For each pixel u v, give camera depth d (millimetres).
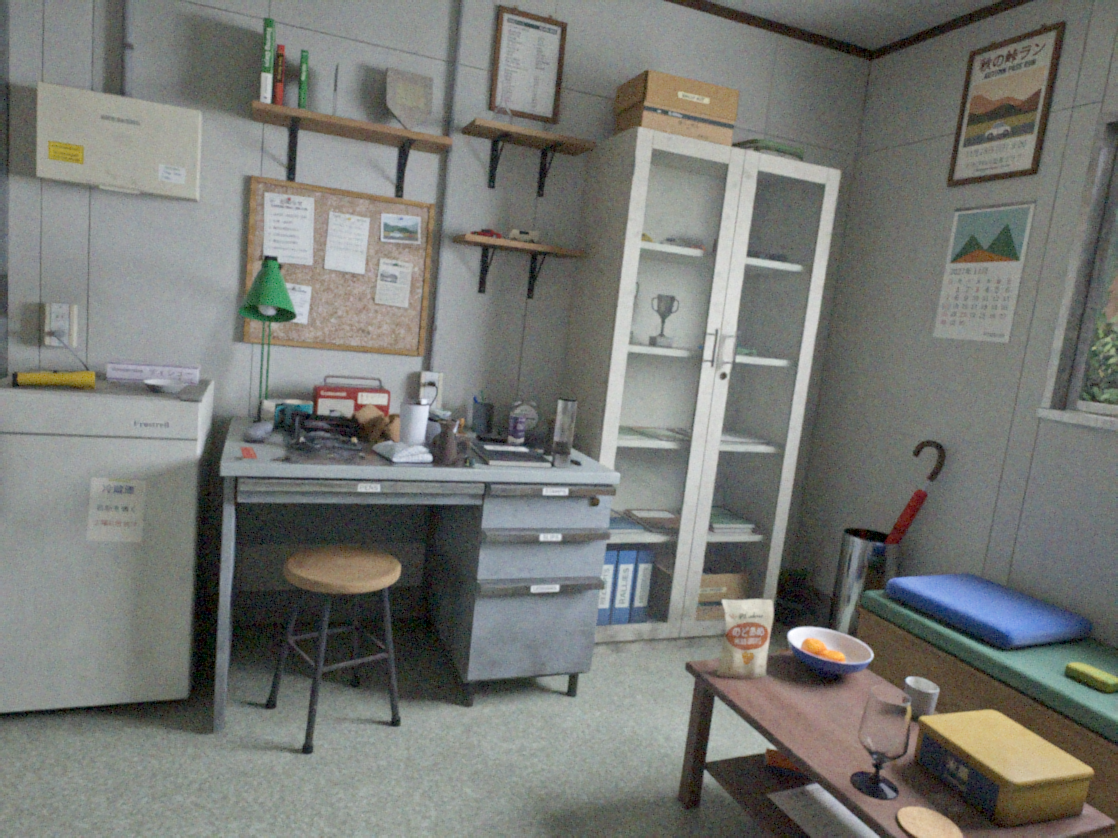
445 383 2671
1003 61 2503
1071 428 2244
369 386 2579
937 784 1412
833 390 3183
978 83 2588
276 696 2076
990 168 2528
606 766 1976
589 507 2175
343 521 2579
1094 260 2262
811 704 1673
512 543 2108
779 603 3072
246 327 2393
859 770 1431
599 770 1955
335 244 2450
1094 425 2163
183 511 1920
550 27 2582
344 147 2423
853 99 3074
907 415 2813
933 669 2081
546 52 2592
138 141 2139
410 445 2089
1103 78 2207
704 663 1821
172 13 2197
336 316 2489
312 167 2399
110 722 1934
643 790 1891
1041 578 2307
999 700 1894
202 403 1940
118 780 1718
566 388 2781
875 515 2935
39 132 2054
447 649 2342
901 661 2184
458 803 1765
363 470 1914
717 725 2243
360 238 2474
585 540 2150
